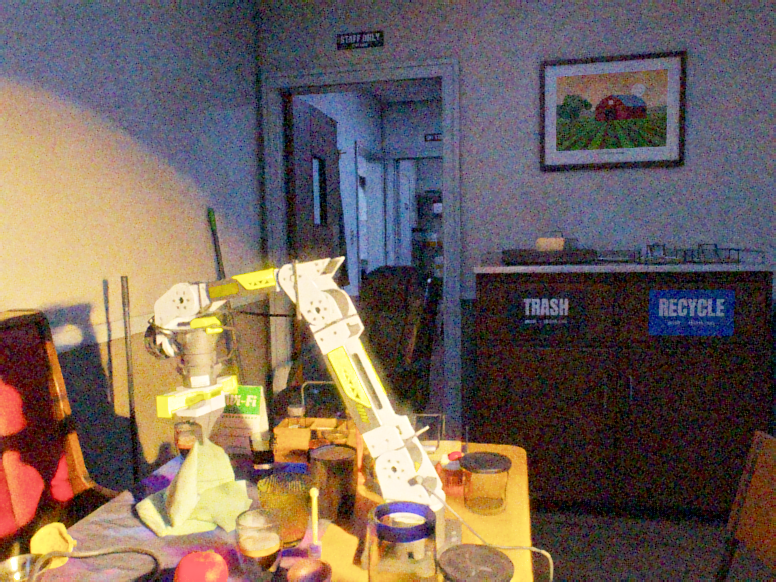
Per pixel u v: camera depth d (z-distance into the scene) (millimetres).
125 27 2192
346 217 5067
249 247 3216
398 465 901
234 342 2808
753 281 2558
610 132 2972
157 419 2388
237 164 3077
